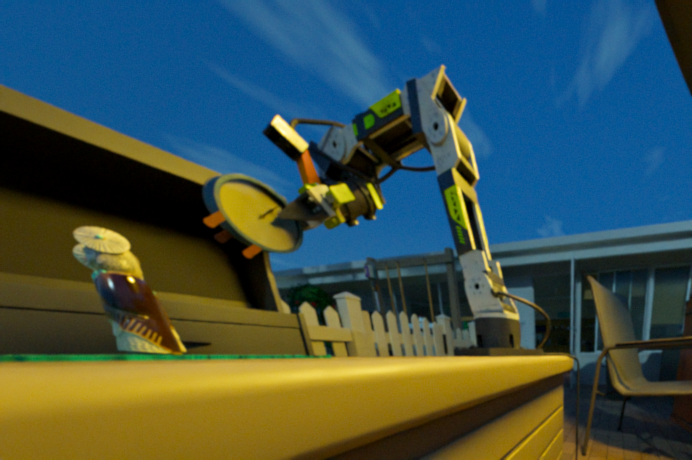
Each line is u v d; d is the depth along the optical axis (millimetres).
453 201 431
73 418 59
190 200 828
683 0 1063
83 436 60
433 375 175
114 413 64
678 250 3896
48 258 686
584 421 2107
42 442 56
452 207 434
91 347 588
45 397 57
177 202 839
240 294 997
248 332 806
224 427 82
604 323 1217
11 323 514
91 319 585
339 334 1567
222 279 953
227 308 763
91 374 64
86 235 218
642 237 3587
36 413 55
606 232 3624
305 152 436
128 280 231
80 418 60
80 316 574
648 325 4286
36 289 531
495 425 322
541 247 3911
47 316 543
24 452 54
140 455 68
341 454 142
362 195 508
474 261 453
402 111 417
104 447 63
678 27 1143
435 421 216
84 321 578
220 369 85
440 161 425
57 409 58
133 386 67
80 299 572
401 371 151
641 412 2429
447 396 191
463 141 434
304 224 465
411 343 2100
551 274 4471
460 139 427
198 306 716
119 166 679
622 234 3582
